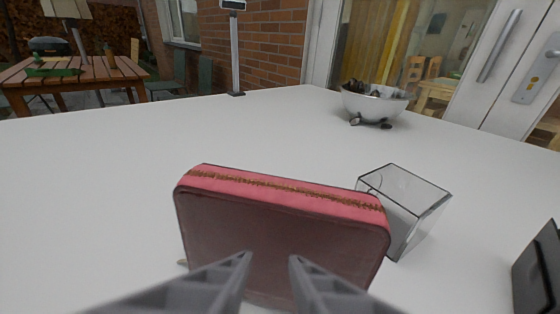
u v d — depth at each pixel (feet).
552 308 0.504
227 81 6.792
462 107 2.470
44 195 0.984
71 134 1.551
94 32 22.405
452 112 2.559
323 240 0.423
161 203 0.987
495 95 2.223
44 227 0.829
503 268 0.787
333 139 1.742
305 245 0.442
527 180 1.353
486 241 0.897
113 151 1.373
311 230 0.418
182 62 8.459
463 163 1.507
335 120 2.162
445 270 0.769
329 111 2.425
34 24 19.611
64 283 0.653
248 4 4.864
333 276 0.217
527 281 0.631
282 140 1.668
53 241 0.778
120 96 11.569
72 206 0.936
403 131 2.001
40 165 1.190
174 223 0.889
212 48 6.983
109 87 4.813
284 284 0.524
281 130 1.846
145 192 1.046
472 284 0.727
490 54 2.047
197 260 0.565
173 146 1.479
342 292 0.198
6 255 0.718
